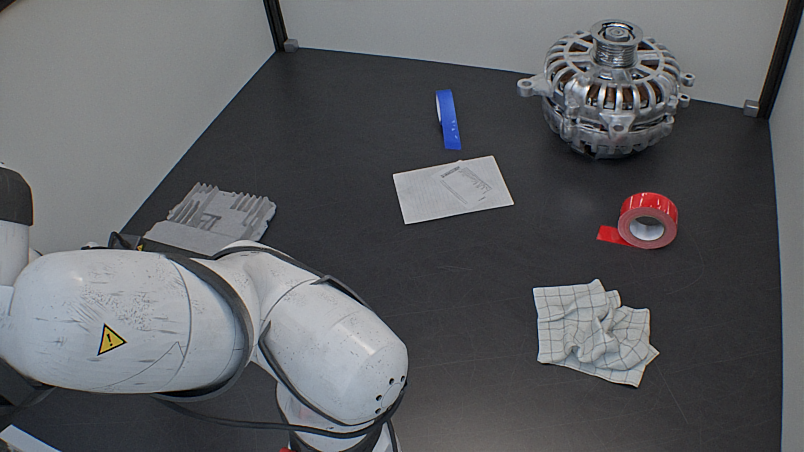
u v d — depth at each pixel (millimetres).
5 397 384
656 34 1295
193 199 1244
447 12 1445
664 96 1108
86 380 396
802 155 1002
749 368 906
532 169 1257
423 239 1156
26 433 943
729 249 1069
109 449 914
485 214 1184
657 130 1161
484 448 872
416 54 1564
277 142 1396
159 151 1320
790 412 811
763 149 1238
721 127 1297
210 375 482
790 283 950
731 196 1155
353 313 587
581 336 972
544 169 1254
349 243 1167
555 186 1218
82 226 1145
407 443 889
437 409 922
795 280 927
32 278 383
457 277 1089
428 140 1349
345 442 733
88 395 985
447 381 953
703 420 859
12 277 407
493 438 881
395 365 572
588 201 1182
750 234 1087
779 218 1092
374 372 555
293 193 1275
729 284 1017
